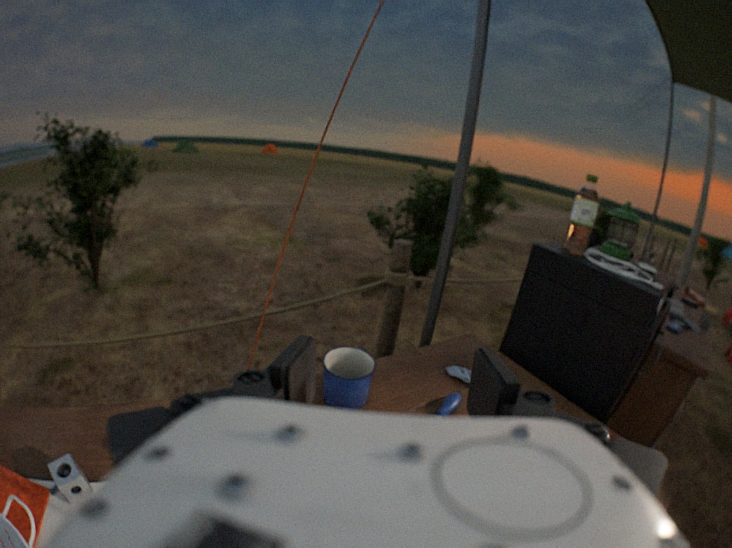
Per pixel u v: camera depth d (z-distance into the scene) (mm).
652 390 864
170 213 4656
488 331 2430
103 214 2064
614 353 587
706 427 1217
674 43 1004
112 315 1807
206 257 3097
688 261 4132
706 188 3643
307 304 999
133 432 63
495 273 3882
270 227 4526
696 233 3945
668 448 1154
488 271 3920
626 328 563
